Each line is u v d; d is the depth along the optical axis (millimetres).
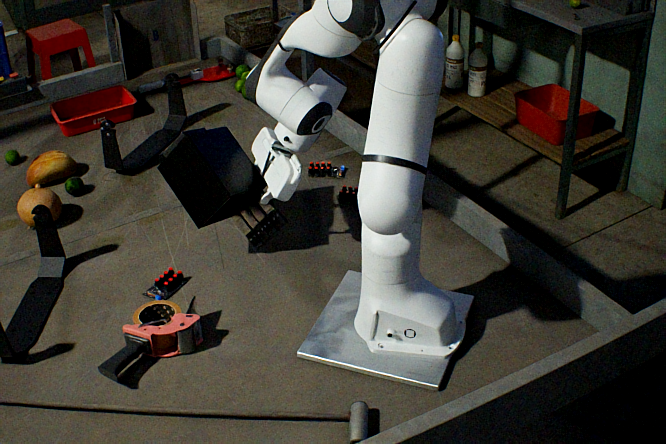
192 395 1464
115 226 1961
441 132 3890
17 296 1729
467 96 3622
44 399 1455
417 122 1292
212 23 5419
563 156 3064
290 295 1711
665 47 2937
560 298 1653
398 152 1309
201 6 5774
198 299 1708
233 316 1657
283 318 1647
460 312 1620
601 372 1484
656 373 2430
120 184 2139
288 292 1720
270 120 2435
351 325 1599
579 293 1593
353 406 1393
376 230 1338
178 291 1733
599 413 2304
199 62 2874
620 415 2290
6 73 3922
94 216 2005
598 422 2273
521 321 1610
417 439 1286
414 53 1229
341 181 2109
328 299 1695
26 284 1767
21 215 1921
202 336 1605
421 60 1234
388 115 1292
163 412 1407
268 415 1394
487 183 3467
